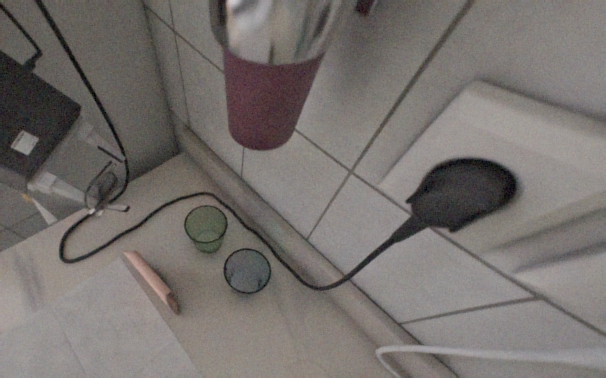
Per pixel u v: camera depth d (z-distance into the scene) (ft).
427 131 0.579
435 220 0.560
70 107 0.984
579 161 0.459
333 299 1.306
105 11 1.194
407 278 0.920
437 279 0.831
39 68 1.186
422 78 0.576
